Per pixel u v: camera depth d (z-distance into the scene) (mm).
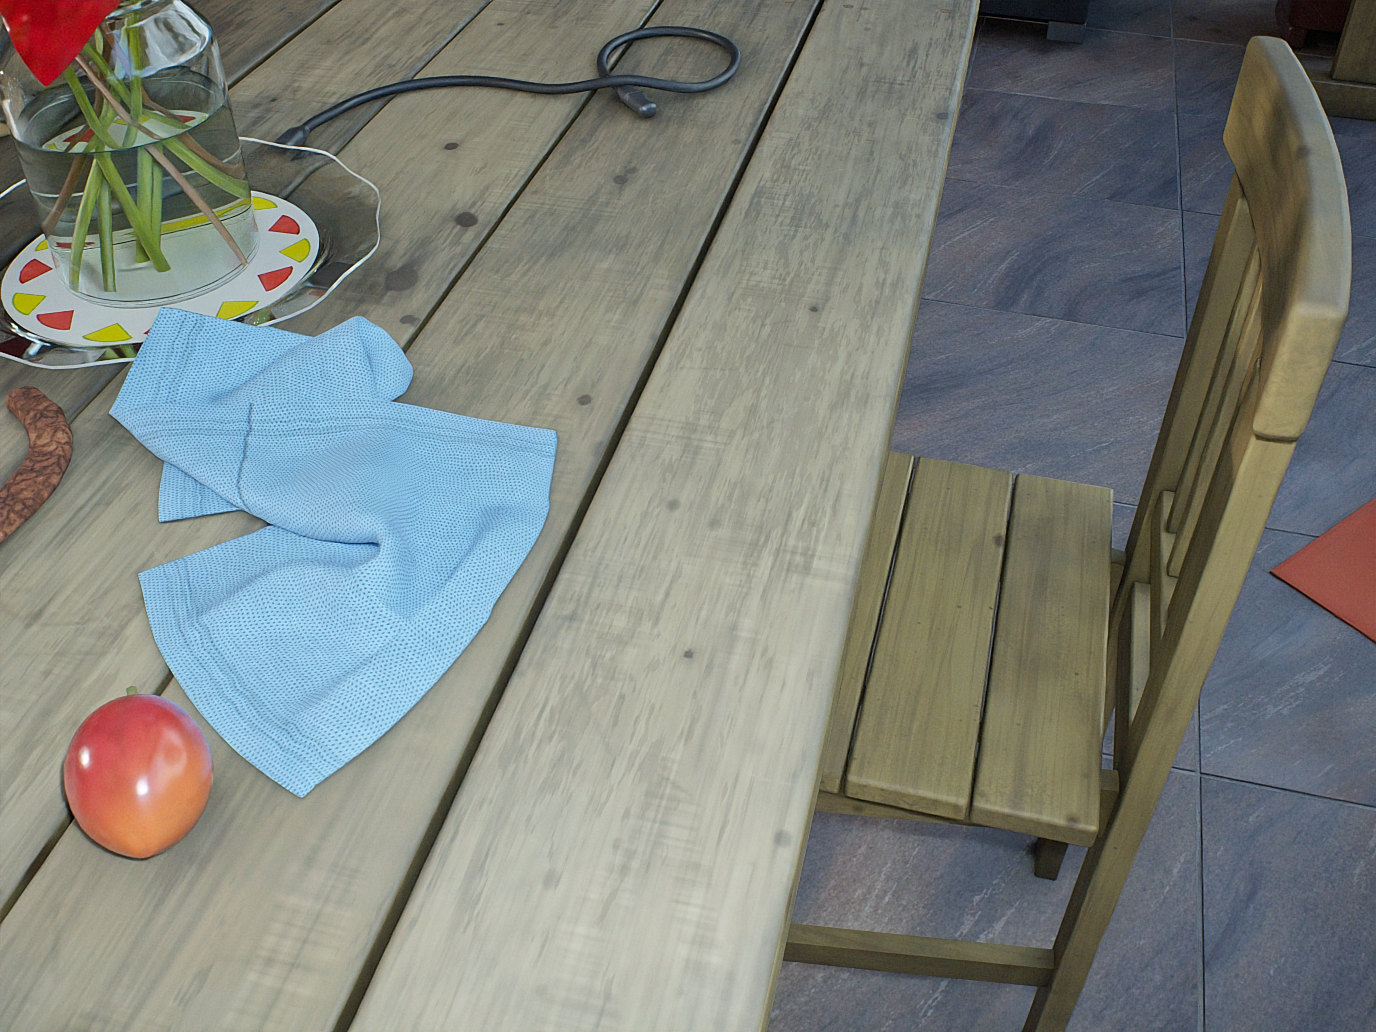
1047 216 2404
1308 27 2993
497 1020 412
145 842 430
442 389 671
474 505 598
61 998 416
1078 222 2388
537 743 498
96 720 444
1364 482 1825
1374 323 2139
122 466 623
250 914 440
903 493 1106
